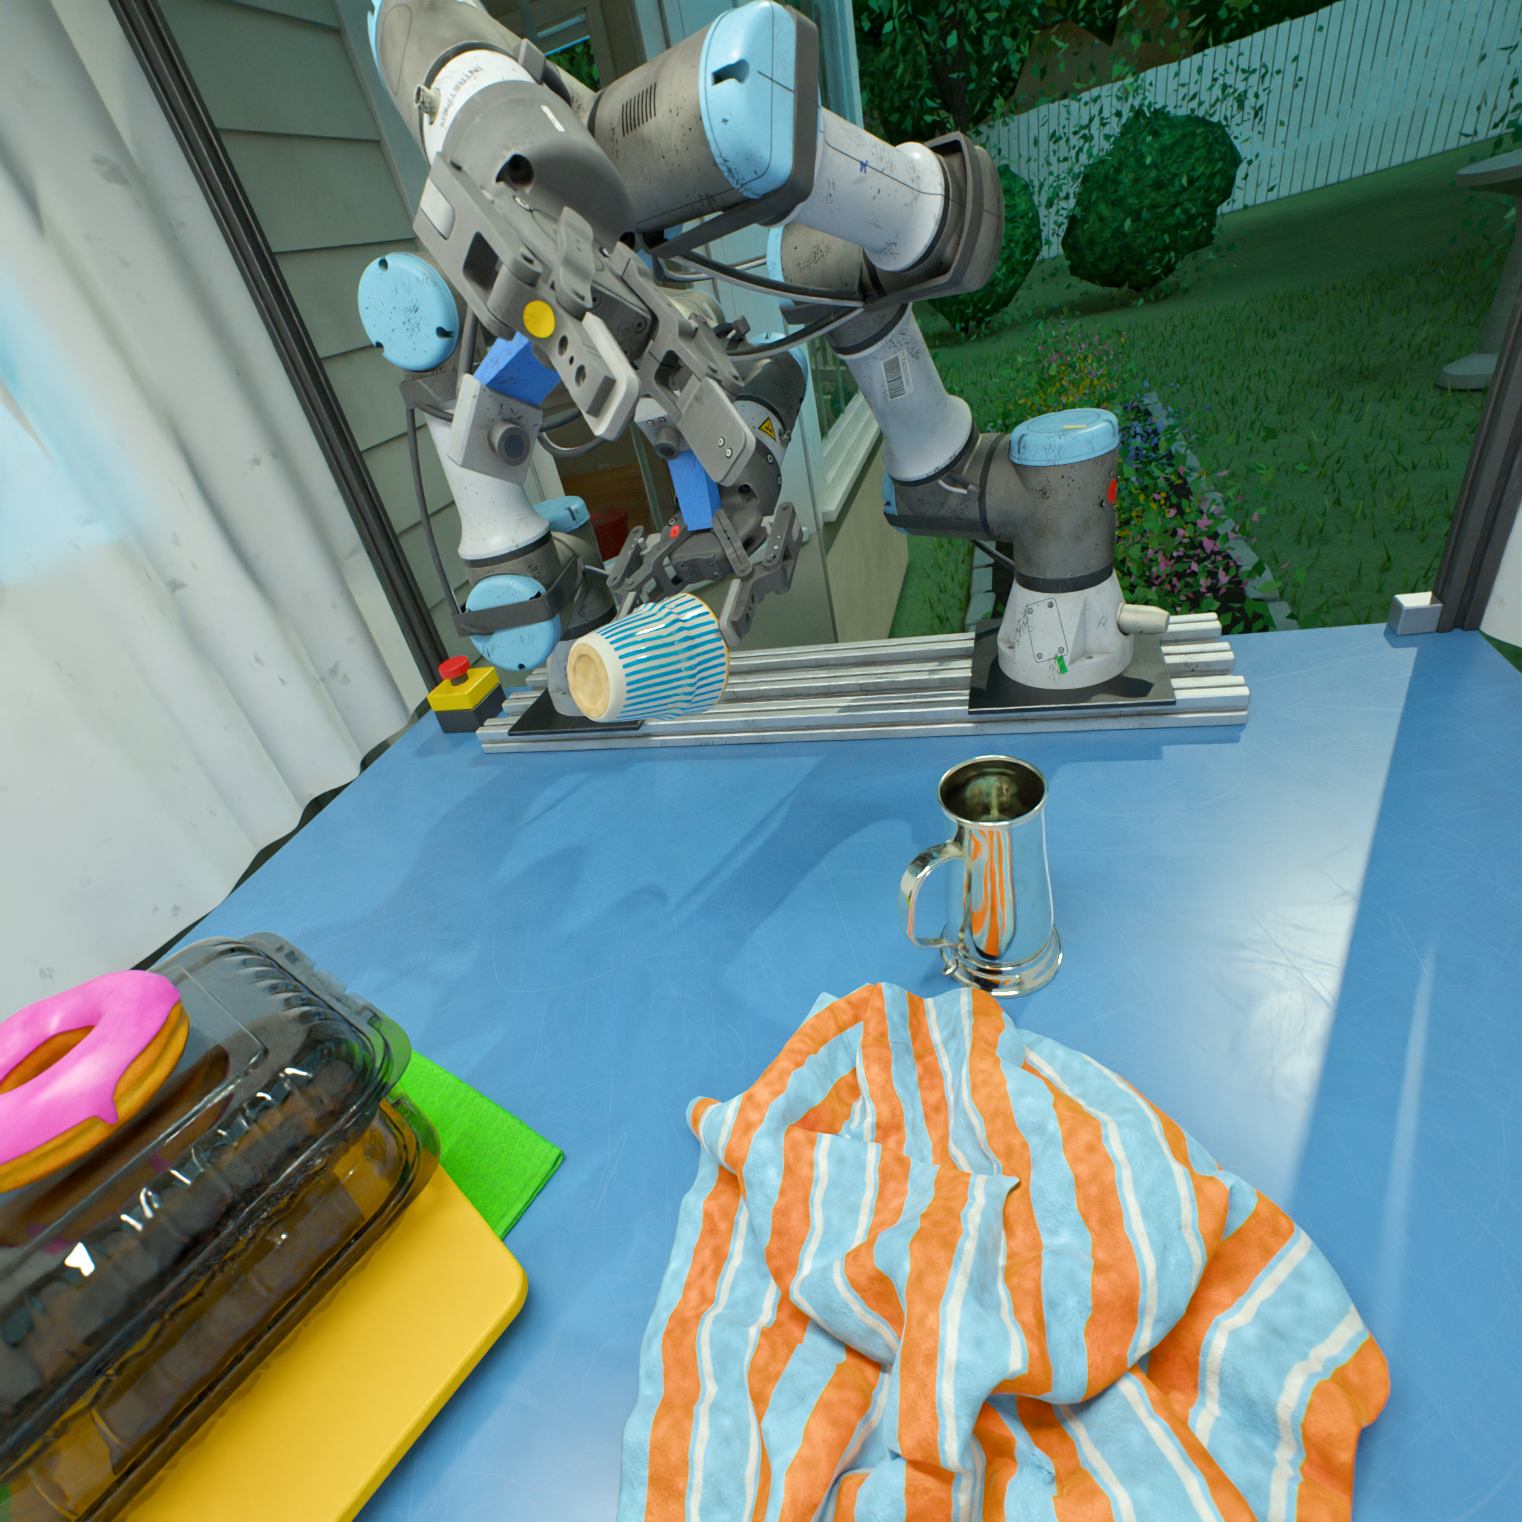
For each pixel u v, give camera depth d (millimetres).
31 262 696
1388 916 489
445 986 635
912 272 502
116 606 752
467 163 305
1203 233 6487
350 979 669
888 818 681
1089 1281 317
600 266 308
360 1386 377
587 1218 449
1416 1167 376
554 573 736
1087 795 645
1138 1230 324
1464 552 674
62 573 716
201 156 801
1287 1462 299
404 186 1197
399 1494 363
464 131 308
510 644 730
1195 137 6128
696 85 342
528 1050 561
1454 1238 352
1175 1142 365
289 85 1029
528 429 365
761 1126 399
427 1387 369
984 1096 399
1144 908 537
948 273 494
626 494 4261
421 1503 358
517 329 261
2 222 680
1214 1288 336
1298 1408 295
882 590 2666
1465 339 3844
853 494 2254
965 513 711
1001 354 6441
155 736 780
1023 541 688
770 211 384
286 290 876
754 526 535
